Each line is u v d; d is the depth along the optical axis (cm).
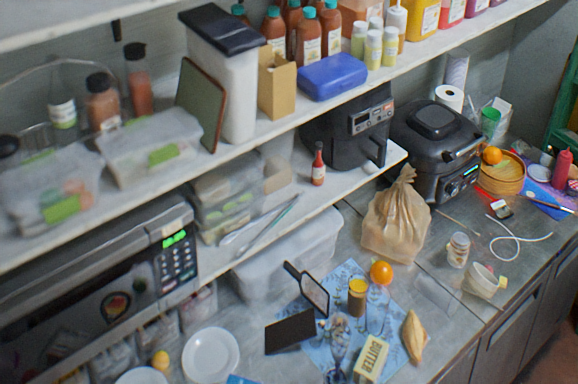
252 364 163.6
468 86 297.3
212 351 166.2
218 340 169.2
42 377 123.4
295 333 166.2
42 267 120.6
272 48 167.6
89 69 149.5
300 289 173.3
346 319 176.5
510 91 320.8
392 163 196.2
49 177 130.2
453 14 196.3
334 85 158.1
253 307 179.9
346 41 190.3
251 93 136.8
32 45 137.1
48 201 120.8
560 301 238.5
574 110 257.3
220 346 167.6
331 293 184.7
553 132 255.5
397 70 174.1
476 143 209.7
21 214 117.4
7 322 112.0
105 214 120.4
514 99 320.0
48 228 116.8
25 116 142.7
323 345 168.9
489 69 306.1
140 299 135.0
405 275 191.4
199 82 140.9
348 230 208.6
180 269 140.2
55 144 140.7
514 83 317.1
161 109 154.4
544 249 201.9
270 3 183.1
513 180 222.2
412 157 210.7
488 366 199.4
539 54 299.5
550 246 203.1
